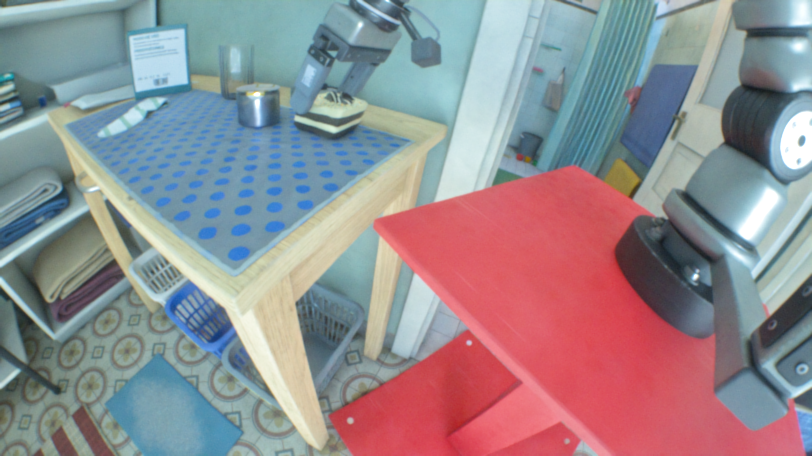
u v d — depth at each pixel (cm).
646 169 140.4
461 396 83.0
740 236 15.4
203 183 21.0
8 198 35.3
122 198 17.2
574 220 33.1
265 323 20.8
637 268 23.5
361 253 74.7
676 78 104.5
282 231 18.2
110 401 50.3
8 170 39.1
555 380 15.1
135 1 49.7
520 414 44.5
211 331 83.6
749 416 5.9
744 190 14.4
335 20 23.2
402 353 91.7
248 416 65.3
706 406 12.8
